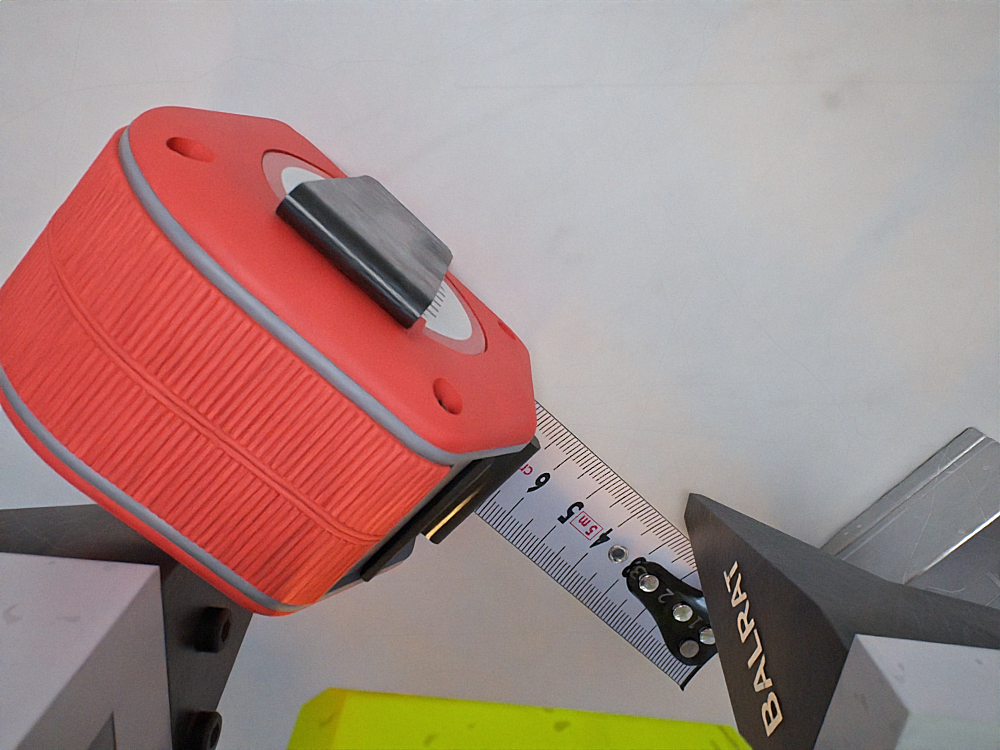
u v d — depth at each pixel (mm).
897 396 142
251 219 73
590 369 141
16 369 75
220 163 77
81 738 65
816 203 130
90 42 122
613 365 141
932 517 135
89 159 129
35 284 76
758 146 127
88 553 82
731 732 51
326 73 123
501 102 125
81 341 72
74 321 73
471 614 161
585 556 148
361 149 127
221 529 78
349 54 122
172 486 76
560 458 140
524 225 132
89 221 73
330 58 123
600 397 143
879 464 147
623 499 142
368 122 126
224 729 172
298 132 127
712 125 126
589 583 149
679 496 150
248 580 80
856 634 80
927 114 125
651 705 169
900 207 130
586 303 136
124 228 70
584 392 142
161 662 81
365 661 165
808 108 124
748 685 106
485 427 84
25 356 75
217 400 73
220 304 69
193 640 90
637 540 147
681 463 147
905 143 126
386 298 78
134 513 78
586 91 124
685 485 149
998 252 132
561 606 160
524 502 144
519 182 129
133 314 71
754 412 144
